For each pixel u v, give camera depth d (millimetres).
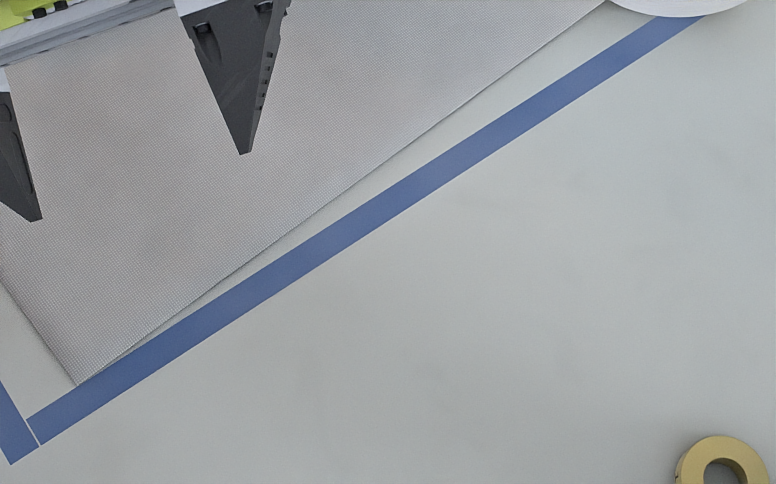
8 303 642
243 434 615
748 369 636
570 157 686
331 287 650
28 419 615
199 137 684
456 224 667
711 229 670
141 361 630
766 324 647
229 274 650
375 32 717
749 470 599
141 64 704
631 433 620
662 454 616
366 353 635
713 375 634
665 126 696
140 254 653
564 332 642
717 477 612
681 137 694
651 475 611
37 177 671
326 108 694
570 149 689
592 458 614
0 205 663
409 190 675
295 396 624
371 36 715
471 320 644
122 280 647
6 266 648
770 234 669
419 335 640
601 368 635
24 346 632
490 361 635
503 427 620
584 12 726
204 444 613
